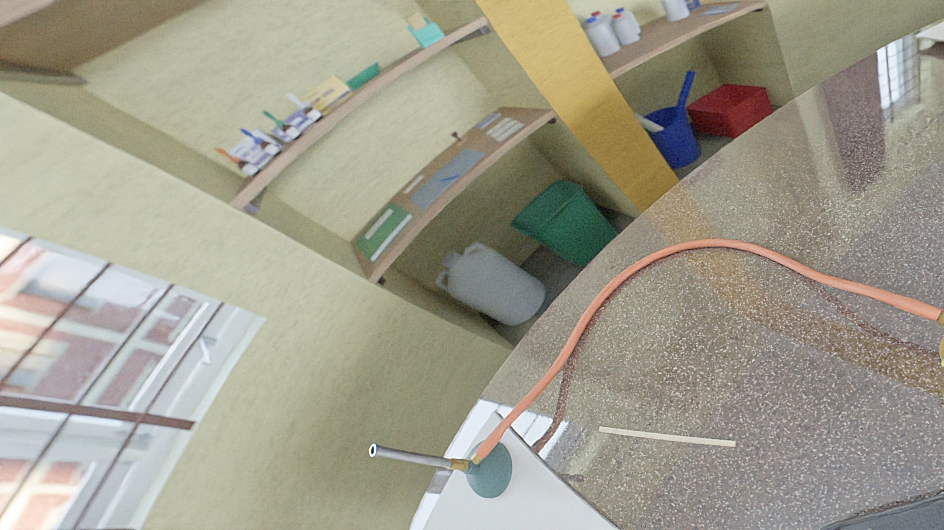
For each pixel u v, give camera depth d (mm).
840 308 415
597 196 1607
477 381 1138
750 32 1579
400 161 798
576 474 327
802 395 373
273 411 407
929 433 357
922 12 2368
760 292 425
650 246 458
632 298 422
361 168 669
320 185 556
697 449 346
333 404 592
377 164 719
